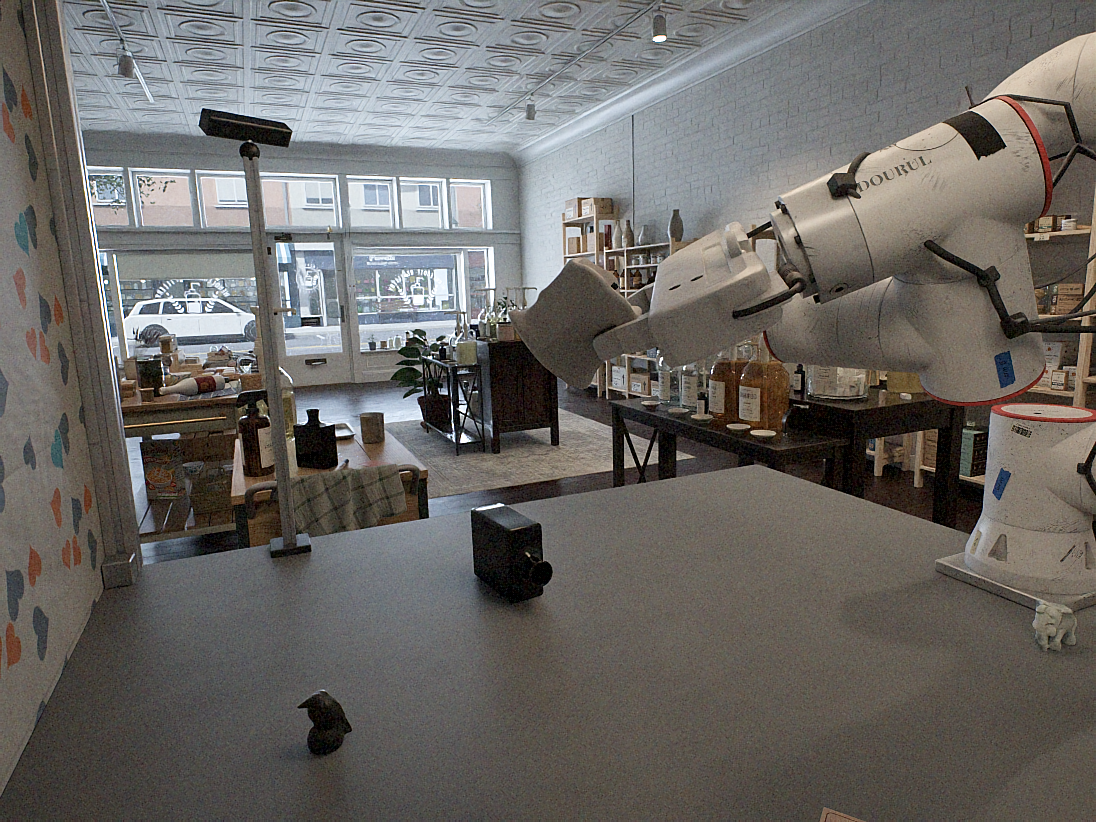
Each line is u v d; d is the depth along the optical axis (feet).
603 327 1.547
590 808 1.740
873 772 1.836
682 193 21.883
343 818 1.733
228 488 12.244
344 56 19.042
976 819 1.667
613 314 1.529
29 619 2.194
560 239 30.575
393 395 28.404
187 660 2.512
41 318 2.654
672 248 20.994
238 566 3.372
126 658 2.539
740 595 2.894
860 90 15.367
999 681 2.227
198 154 28.648
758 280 1.271
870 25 14.971
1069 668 2.288
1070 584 2.692
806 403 7.560
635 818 1.703
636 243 24.061
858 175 1.383
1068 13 11.464
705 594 2.913
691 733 2.018
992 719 2.039
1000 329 1.449
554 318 1.563
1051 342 11.558
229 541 12.032
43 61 2.886
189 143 28.289
